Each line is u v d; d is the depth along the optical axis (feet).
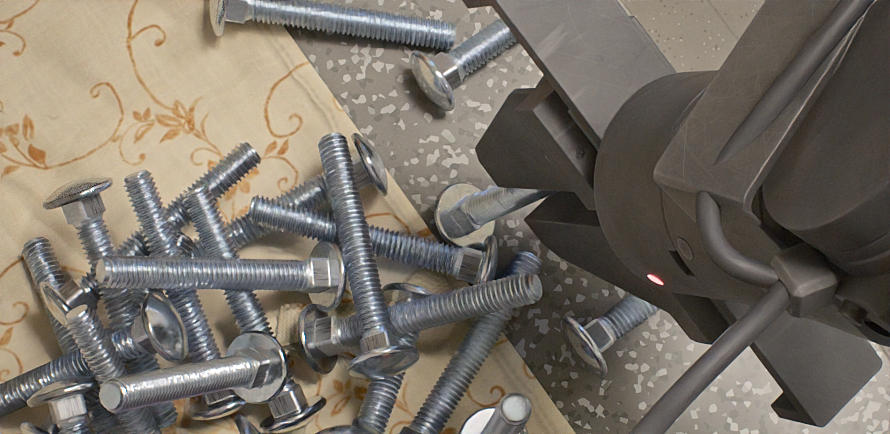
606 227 1.831
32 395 2.119
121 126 2.304
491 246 2.218
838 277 1.461
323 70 2.324
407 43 2.309
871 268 1.427
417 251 2.225
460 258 2.228
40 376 2.161
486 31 2.292
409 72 2.324
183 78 2.316
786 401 1.968
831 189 1.418
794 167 1.474
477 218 2.232
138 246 2.189
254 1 2.284
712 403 2.254
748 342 1.432
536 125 1.870
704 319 1.921
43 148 2.298
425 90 2.279
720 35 5.411
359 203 2.206
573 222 2.053
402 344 2.199
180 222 2.197
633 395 2.254
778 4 1.548
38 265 2.241
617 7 1.840
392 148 2.307
